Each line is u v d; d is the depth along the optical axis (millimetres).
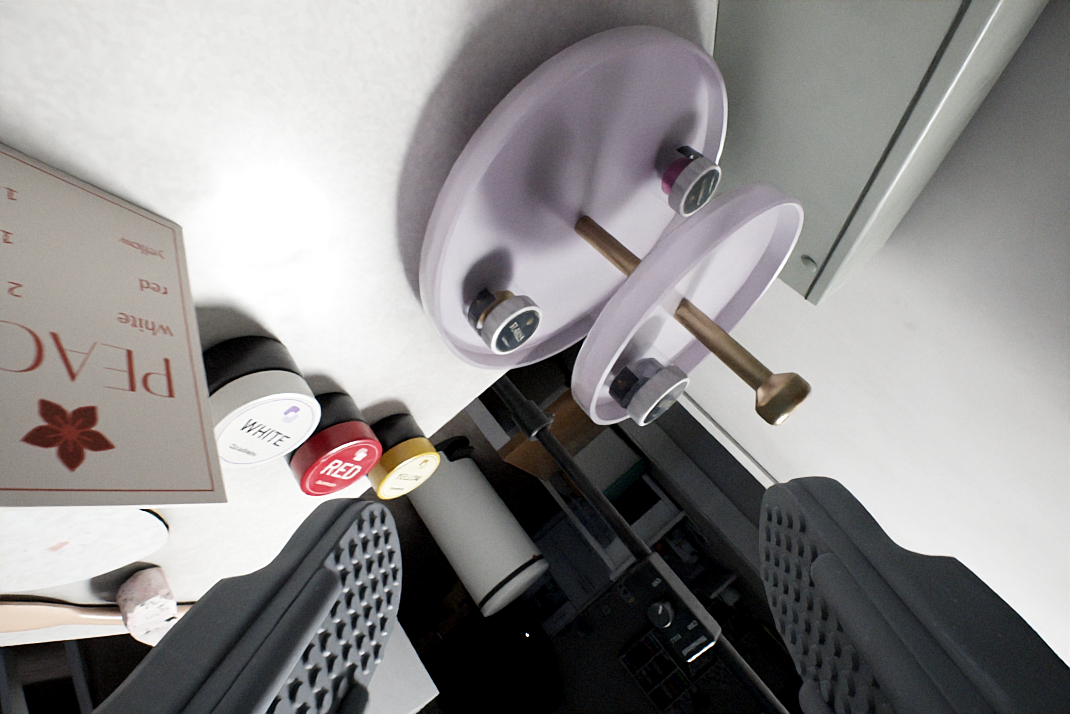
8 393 90
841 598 55
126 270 131
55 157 125
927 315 377
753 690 462
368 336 261
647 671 4652
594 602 4823
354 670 75
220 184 160
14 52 105
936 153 251
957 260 322
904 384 457
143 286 134
